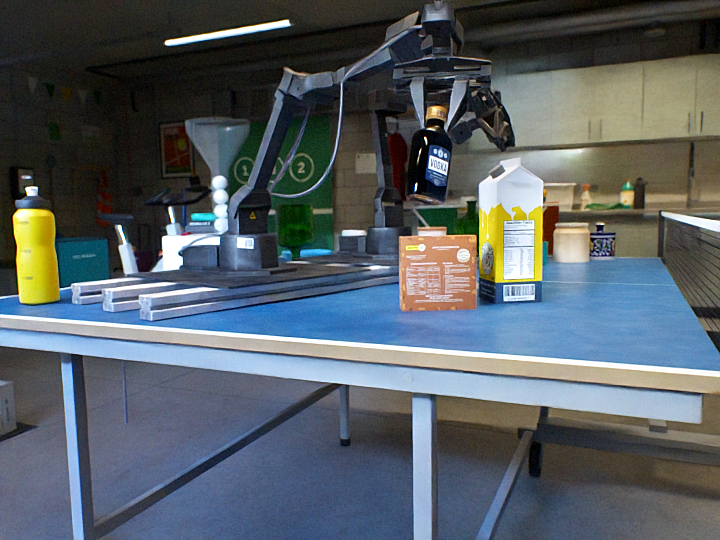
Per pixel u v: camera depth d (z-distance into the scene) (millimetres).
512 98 5531
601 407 670
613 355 696
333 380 808
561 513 1817
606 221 5034
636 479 2034
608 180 5576
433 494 829
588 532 1709
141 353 946
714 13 4870
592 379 654
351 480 2066
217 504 1913
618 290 1230
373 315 993
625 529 1721
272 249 1276
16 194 6619
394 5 5208
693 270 4844
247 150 7098
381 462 2209
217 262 1331
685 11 4777
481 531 1421
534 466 2022
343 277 1301
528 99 5474
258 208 1300
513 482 1688
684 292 4886
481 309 1031
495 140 1252
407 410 2776
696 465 2134
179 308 1010
